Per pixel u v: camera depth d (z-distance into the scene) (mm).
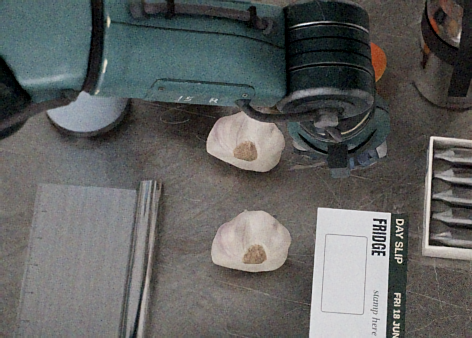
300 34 779
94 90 738
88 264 1108
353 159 1014
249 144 1117
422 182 1165
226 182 1151
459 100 1176
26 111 719
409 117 1191
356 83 776
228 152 1120
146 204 1108
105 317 1090
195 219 1134
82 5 714
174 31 735
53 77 717
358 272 1122
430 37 1106
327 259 1125
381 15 1234
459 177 1147
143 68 732
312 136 888
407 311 1113
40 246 1111
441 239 1126
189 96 759
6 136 757
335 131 806
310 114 791
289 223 1139
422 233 1144
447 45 1094
